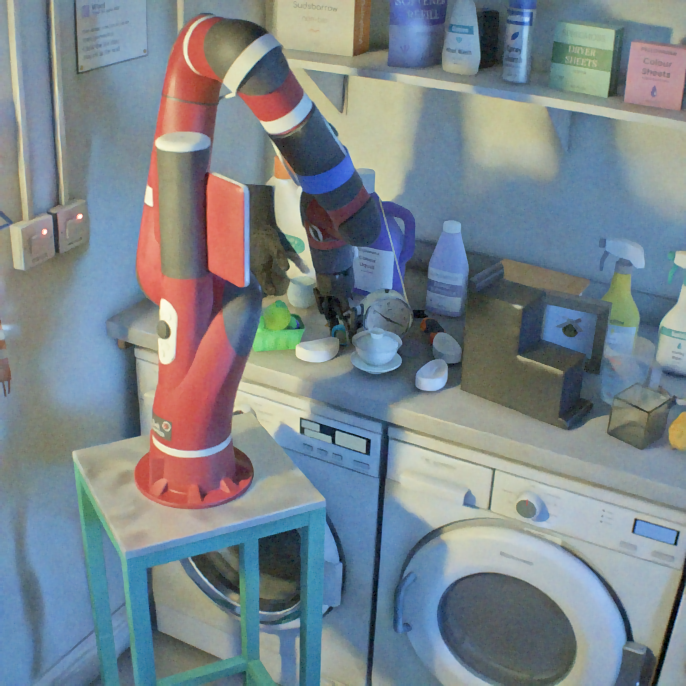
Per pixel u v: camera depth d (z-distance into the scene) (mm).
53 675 2305
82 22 1905
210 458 1732
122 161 2124
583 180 2234
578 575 1854
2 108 1784
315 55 2231
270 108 1625
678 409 1932
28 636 2203
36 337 2017
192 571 2351
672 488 1697
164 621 2563
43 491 2145
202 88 1734
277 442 2122
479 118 2298
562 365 1831
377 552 2136
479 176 2352
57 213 1943
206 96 1742
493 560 1922
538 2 2130
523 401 1891
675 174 2128
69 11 1868
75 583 2321
